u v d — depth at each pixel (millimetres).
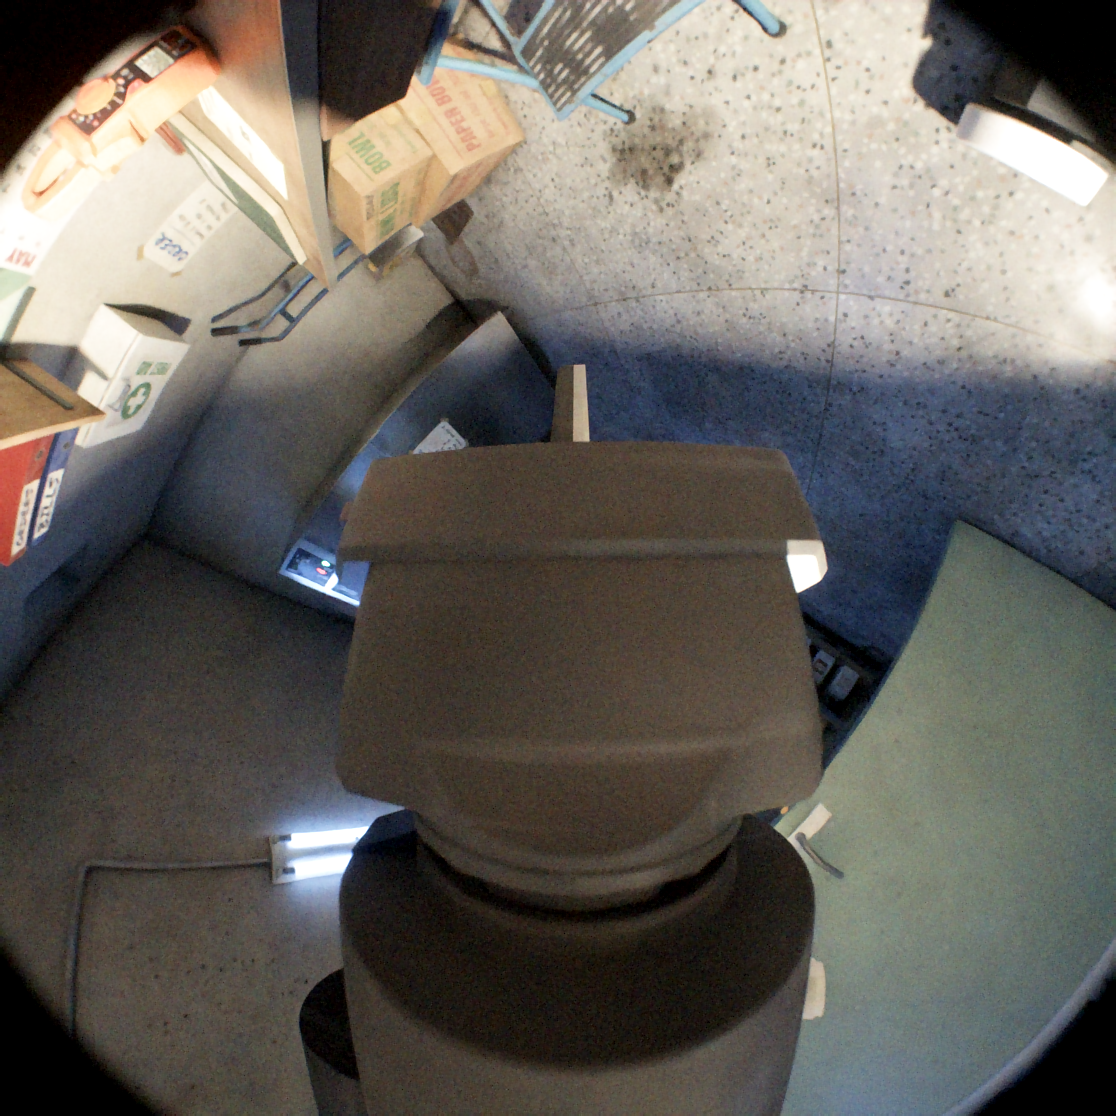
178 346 401
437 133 345
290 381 1263
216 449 1146
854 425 636
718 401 1000
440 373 1244
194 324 505
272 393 1228
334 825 945
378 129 284
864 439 639
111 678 517
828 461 812
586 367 1415
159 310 327
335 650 1906
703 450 52
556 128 387
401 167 370
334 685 1650
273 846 655
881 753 442
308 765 1089
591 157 437
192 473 1097
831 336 500
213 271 411
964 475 434
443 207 661
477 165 467
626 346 1086
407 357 1620
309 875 678
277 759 979
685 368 977
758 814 1344
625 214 560
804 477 960
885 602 1028
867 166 170
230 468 1249
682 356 935
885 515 753
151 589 893
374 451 1249
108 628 592
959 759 328
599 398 1606
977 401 311
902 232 218
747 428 1001
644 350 1039
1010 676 315
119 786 351
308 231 218
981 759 296
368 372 1526
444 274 1350
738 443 1109
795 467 960
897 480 631
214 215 261
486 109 342
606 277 819
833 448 757
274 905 501
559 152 454
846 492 838
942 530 584
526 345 1592
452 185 512
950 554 501
